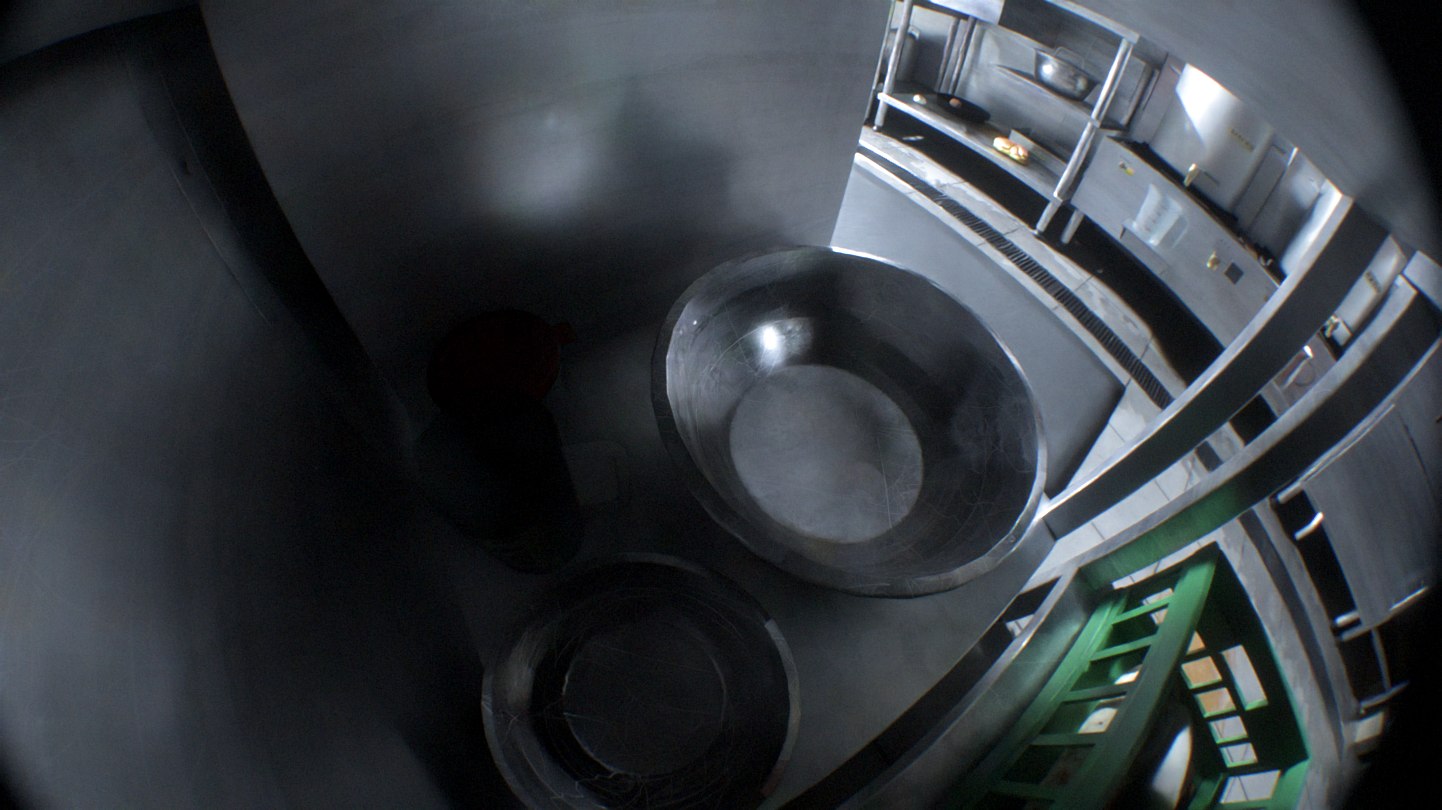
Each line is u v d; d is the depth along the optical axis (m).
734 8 0.299
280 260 0.273
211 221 0.170
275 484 0.187
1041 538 0.395
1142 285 1.150
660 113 0.354
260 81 0.164
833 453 0.457
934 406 0.461
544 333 0.395
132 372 0.094
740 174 0.453
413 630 0.277
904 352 0.489
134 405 0.092
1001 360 0.392
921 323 0.466
